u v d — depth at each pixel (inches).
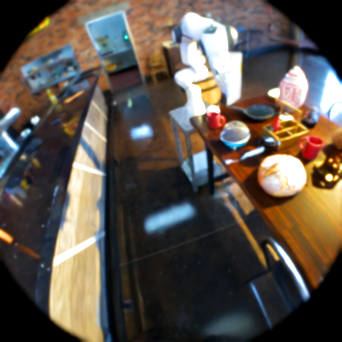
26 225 27.47
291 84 39.56
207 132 45.92
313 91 117.84
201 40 27.41
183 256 57.97
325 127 37.39
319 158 31.53
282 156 29.14
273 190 27.19
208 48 25.64
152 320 45.71
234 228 60.96
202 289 49.37
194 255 57.41
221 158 38.02
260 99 52.92
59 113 68.97
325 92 114.01
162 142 109.70
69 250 42.40
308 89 121.32
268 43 218.16
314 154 30.69
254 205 29.51
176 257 58.23
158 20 174.30
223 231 61.13
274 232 25.21
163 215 71.40
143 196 81.09
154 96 170.65
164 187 82.24
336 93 110.67
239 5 178.13
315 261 19.69
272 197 28.36
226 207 67.71
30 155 47.05
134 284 54.37
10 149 55.55
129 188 86.84
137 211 75.69
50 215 28.22
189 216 68.49
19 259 22.59
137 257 61.00
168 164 93.41
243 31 183.48
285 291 25.90
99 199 75.14
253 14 187.98
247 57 210.27
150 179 88.17
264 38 212.33
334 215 23.07
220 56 26.10
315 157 31.19
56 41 159.70
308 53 193.88
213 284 49.70
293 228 23.82
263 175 28.98
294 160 27.98
